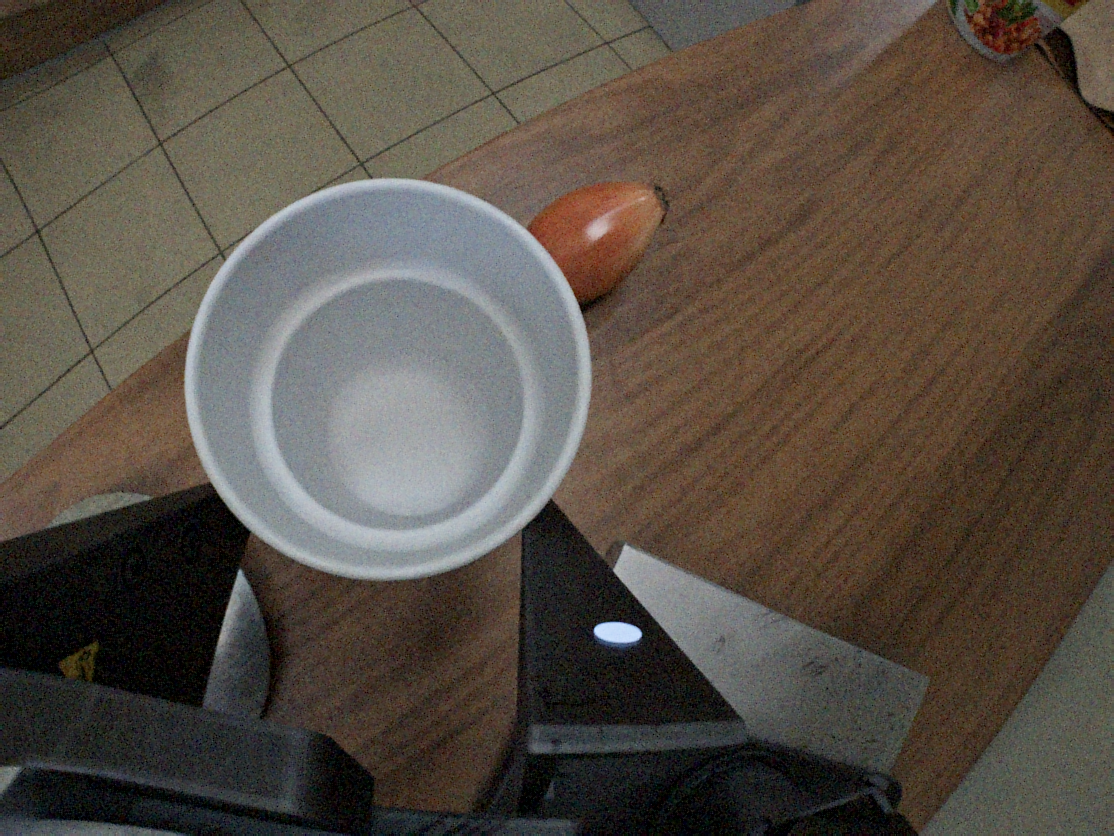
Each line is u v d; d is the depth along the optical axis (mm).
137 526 89
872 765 228
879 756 230
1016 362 299
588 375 118
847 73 306
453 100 1080
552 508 130
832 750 226
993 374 293
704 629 223
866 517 261
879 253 286
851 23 317
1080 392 310
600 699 51
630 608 74
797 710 226
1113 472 308
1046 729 258
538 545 101
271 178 991
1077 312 321
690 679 55
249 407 139
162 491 207
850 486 262
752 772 193
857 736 229
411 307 174
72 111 930
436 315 178
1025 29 316
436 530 145
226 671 192
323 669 209
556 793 194
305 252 129
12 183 889
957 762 254
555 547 100
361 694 210
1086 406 310
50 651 64
